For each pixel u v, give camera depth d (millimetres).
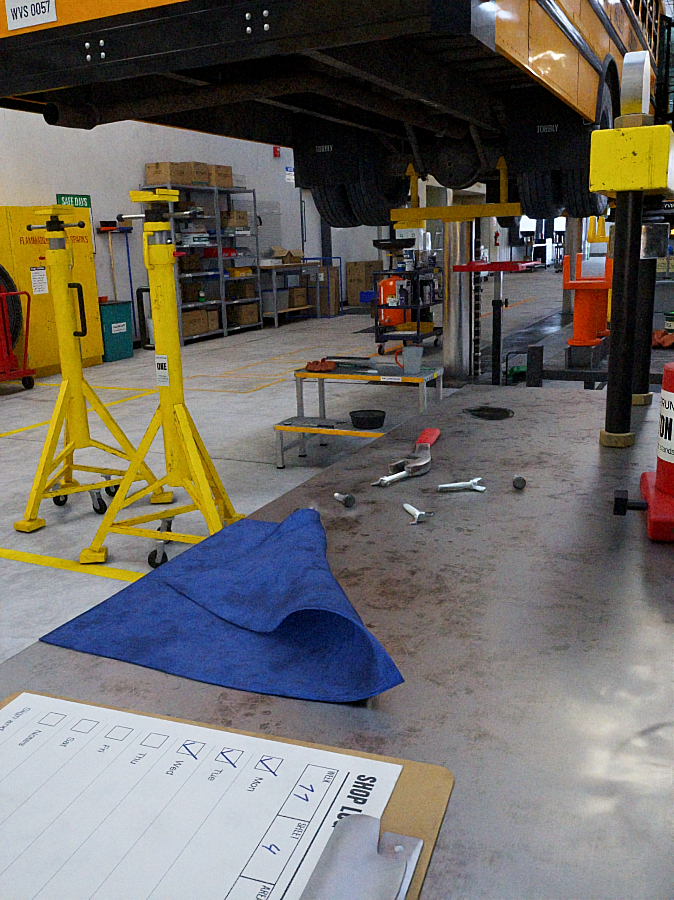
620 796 449
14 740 514
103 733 519
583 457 1132
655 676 569
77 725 528
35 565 3204
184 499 3976
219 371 7989
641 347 1433
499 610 679
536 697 549
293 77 3910
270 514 942
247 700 559
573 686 561
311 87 3958
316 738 513
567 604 685
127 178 9636
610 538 829
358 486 1037
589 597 697
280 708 547
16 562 3242
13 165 8086
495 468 1094
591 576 739
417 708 542
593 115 5642
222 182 10702
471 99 5639
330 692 561
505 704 542
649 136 1044
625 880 390
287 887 388
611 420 1177
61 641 649
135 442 5185
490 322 11607
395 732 516
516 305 14270
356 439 5051
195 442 3251
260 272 12451
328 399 6365
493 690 560
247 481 4240
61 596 2907
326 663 597
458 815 439
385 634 645
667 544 807
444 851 413
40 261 7863
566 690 556
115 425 3827
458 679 575
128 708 554
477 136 6343
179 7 3255
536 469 1083
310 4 3022
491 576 748
